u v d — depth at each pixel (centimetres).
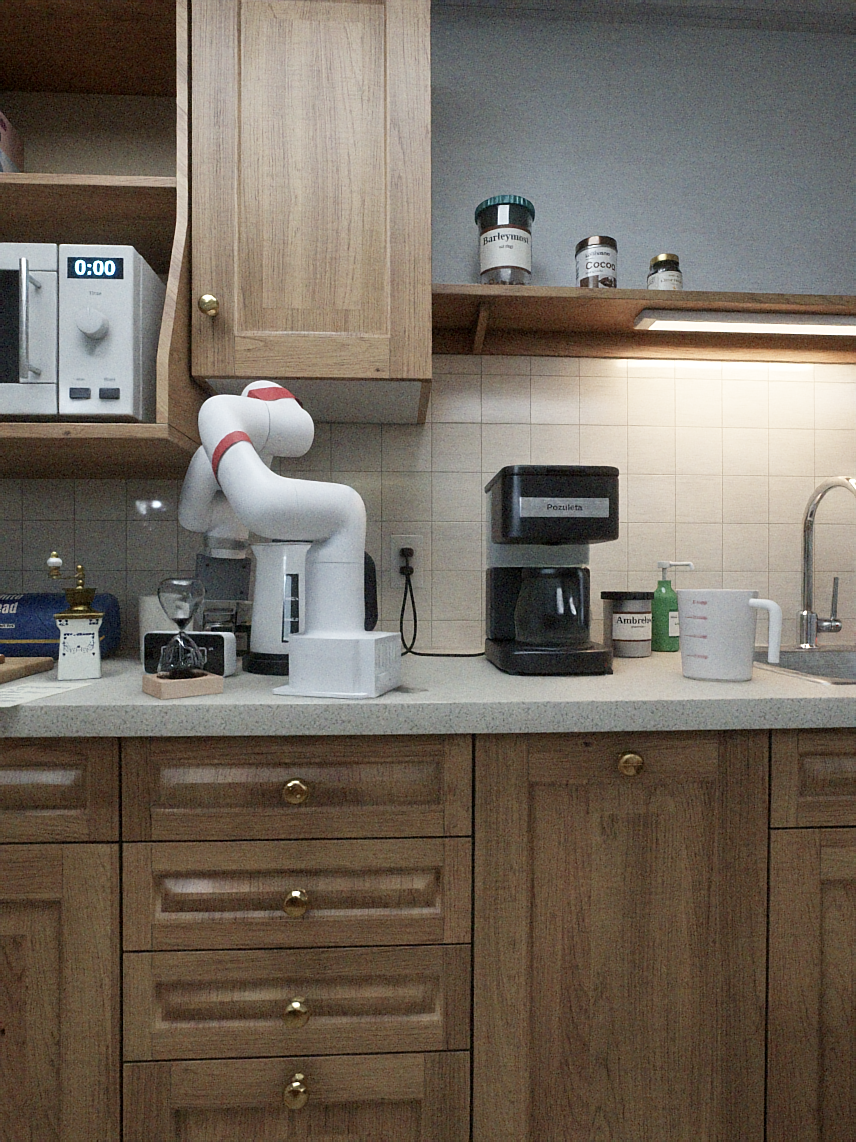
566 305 128.2
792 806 86.7
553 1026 85.7
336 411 130.5
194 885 83.6
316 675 84.0
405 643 131.2
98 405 99.0
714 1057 86.5
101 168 138.1
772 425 145.1
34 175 106.7
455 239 142.5
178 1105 83.2
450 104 142.3
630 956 85.9
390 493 141.2
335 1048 84.1
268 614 104.8
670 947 86.2
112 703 79.0
